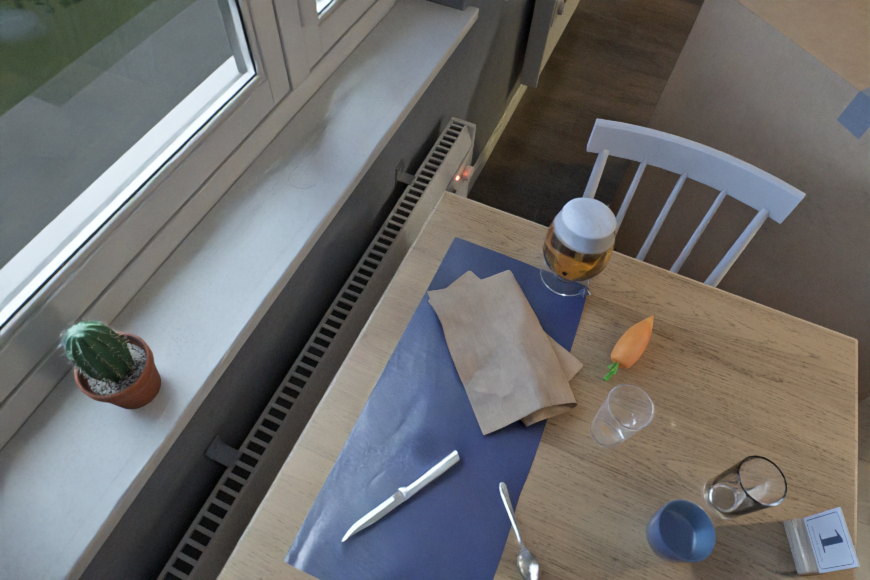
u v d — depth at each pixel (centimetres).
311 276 101.2
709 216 110.5
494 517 75.4
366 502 75.6
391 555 72.1
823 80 110.4
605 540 74.5
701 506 77.5
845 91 107.4
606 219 84.7
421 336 90.3
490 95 186.2
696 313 95.5
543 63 206.2
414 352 88.6
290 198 92.3
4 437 67.3
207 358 75.6
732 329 94.1
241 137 91.7
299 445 79.5
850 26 117.8
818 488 79.6
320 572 70.5
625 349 86.6
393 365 87.2
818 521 71.7
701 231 112.9
